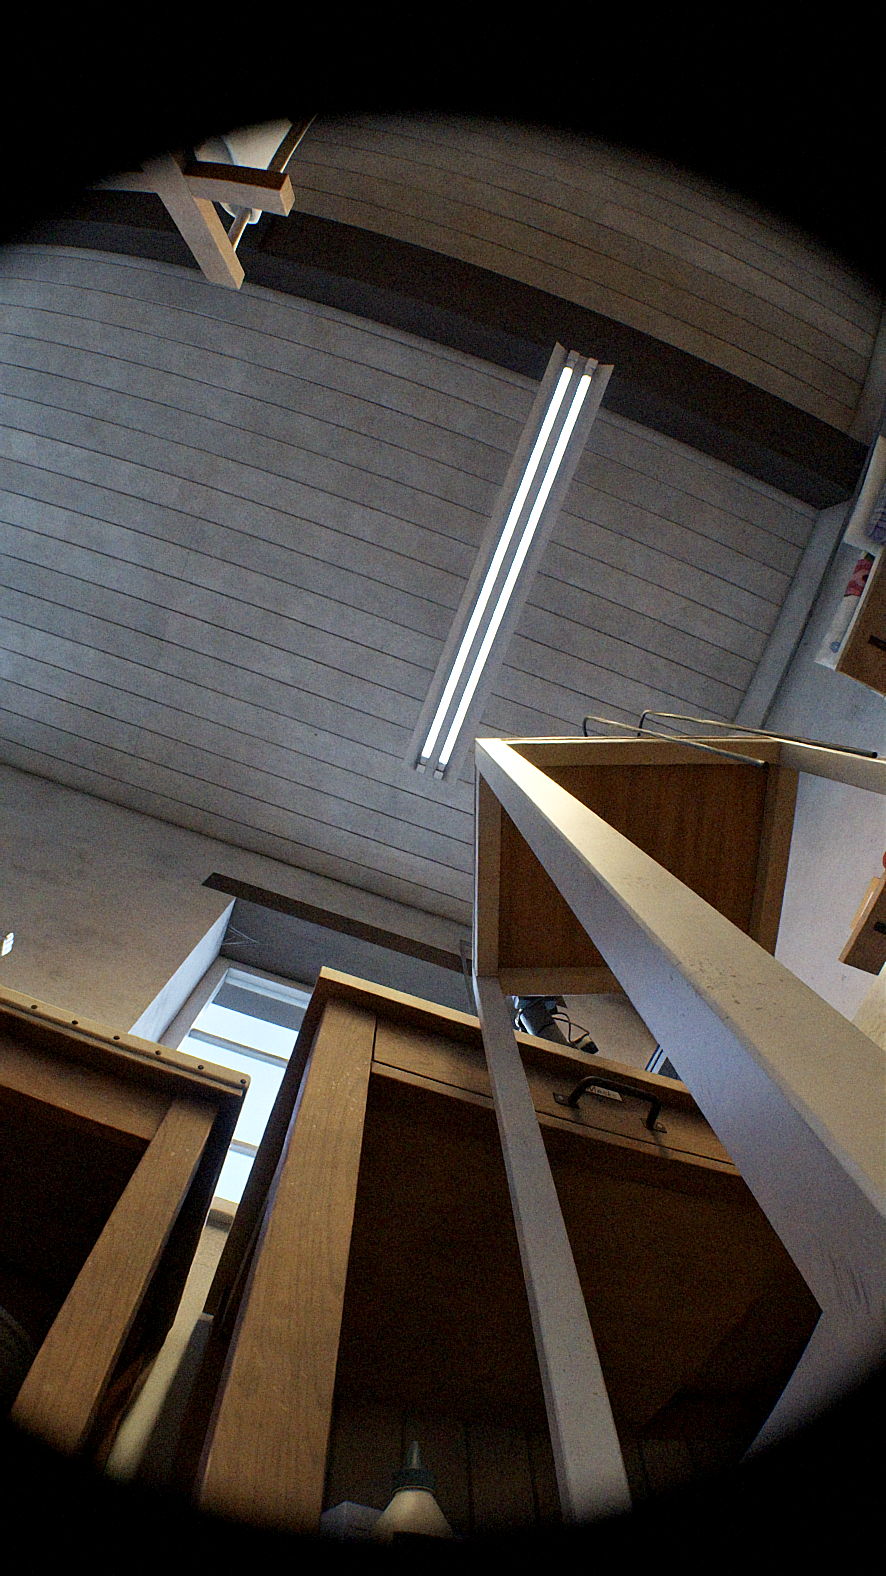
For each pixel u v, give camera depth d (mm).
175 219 902
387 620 2749
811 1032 132
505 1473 821
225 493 2620
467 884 3038
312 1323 377
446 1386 814
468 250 2364
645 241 2333
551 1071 797
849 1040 128
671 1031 172
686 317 2415
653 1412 838
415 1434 853
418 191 2297
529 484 2052
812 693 2307
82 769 2917
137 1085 726
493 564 2114
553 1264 391
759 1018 139
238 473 2601
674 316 2416
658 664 2780
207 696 2833
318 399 2524
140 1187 585
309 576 2705
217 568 2698
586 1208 728
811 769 661
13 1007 723
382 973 2554
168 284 2397
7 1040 708
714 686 2800
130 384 2503
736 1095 133
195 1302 950
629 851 275
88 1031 734
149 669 2804
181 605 2735
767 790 757
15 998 734
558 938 813
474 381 2502
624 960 213
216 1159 757
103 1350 425
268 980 2497
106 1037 736
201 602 2732
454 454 2577
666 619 2733
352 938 2518
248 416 2542
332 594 2722
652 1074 829
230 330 2452
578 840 294
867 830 1815
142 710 2849
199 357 2479
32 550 2674
